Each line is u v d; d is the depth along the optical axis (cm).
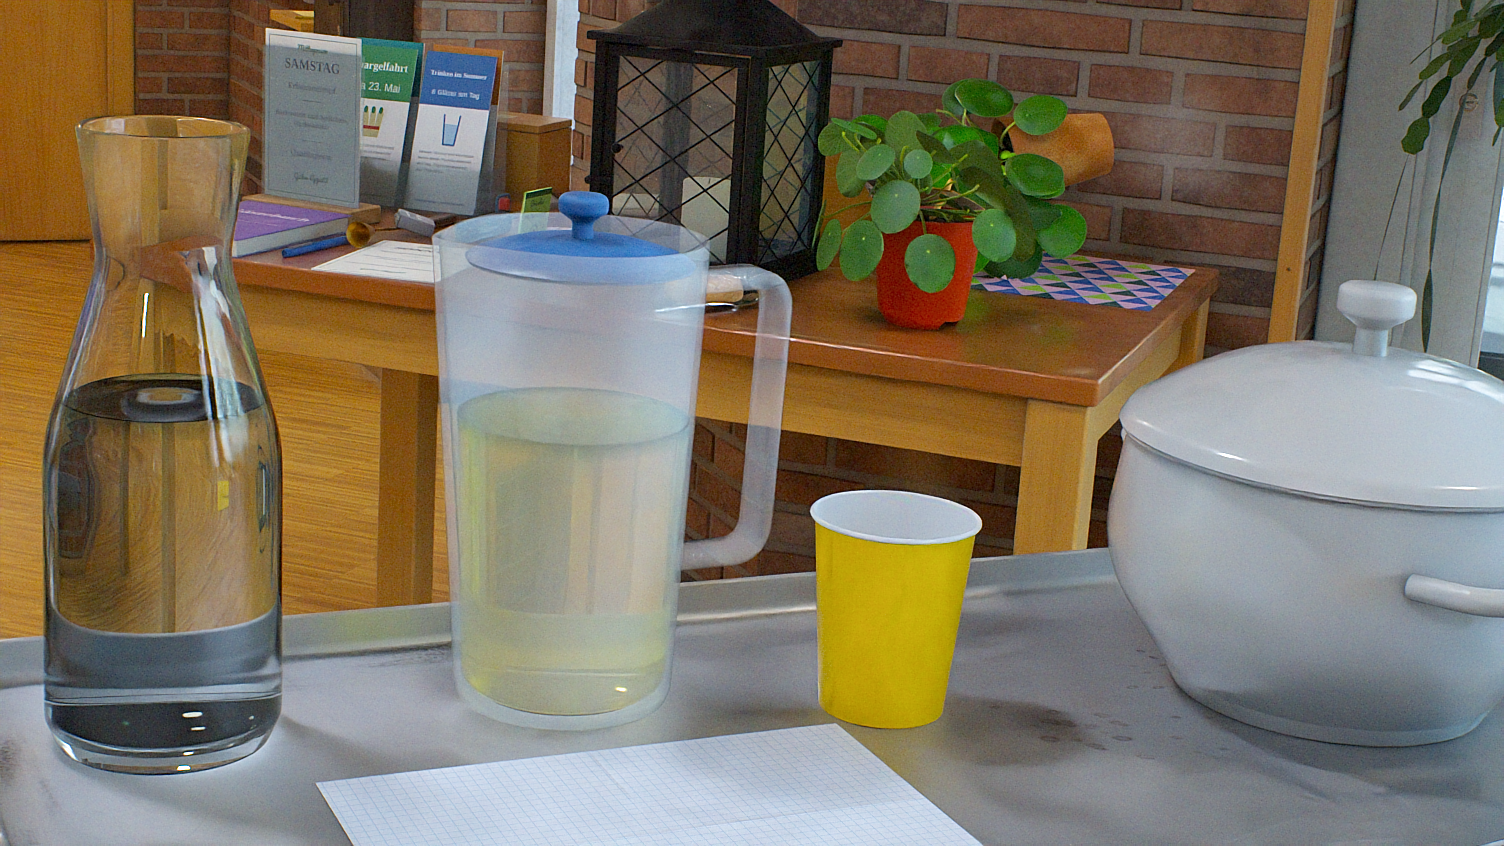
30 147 642.5
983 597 120.0
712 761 96.1
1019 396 226.1
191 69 648.9
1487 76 310.9
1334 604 97.5
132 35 644.5
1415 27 311.7
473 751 95.7
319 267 252.7
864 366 230.9
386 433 332.2
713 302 241.8
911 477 319.1
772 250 258.5
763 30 251.3
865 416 235.2
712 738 98.6
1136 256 301.2
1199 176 295.7
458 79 293.9
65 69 641.0
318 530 404.2
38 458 437.1
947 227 236.5
